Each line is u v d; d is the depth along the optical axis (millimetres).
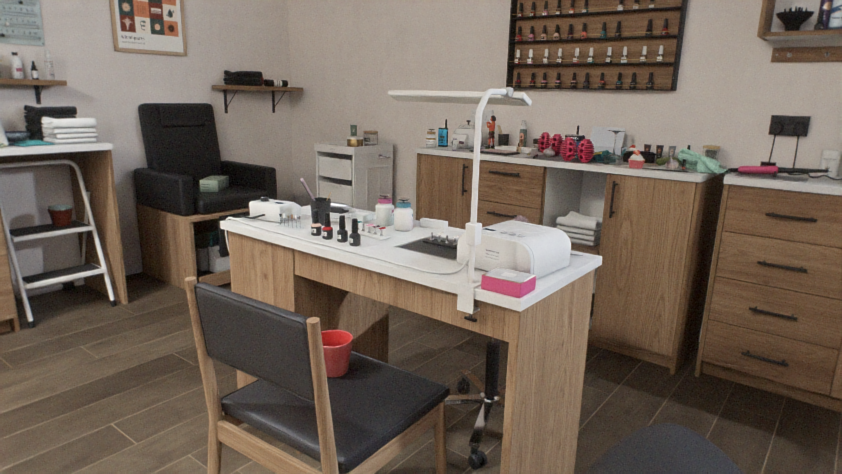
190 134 3782
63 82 3113
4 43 2995
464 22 3427
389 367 1555
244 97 4187
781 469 1909
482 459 1867
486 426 2114
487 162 2944
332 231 1723
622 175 2527
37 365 2487
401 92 1530
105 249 3236
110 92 3451
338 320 1963
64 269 3091
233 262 1959
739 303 2374
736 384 2475
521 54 3232
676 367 2566
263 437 2013
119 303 3219
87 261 3426
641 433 1123
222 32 3962
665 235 2459
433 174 3173
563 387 1577
